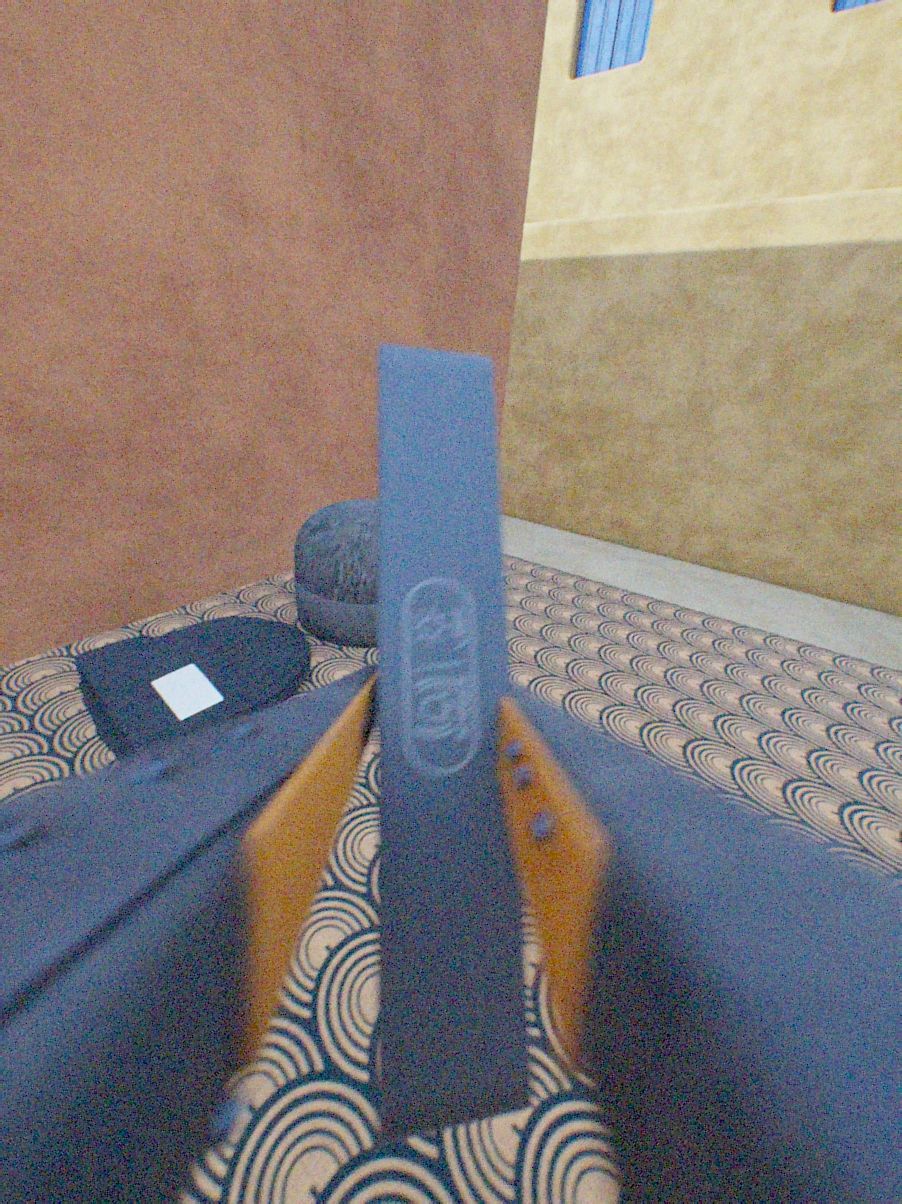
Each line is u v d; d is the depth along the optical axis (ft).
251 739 0.172
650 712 1.671
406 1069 0.245
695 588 9.752
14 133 1.518
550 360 11.437
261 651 1.556
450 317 3.579
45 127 1.569
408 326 3.244
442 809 0.276
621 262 9.869
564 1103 0.740
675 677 1.894
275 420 2.628
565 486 12.378
